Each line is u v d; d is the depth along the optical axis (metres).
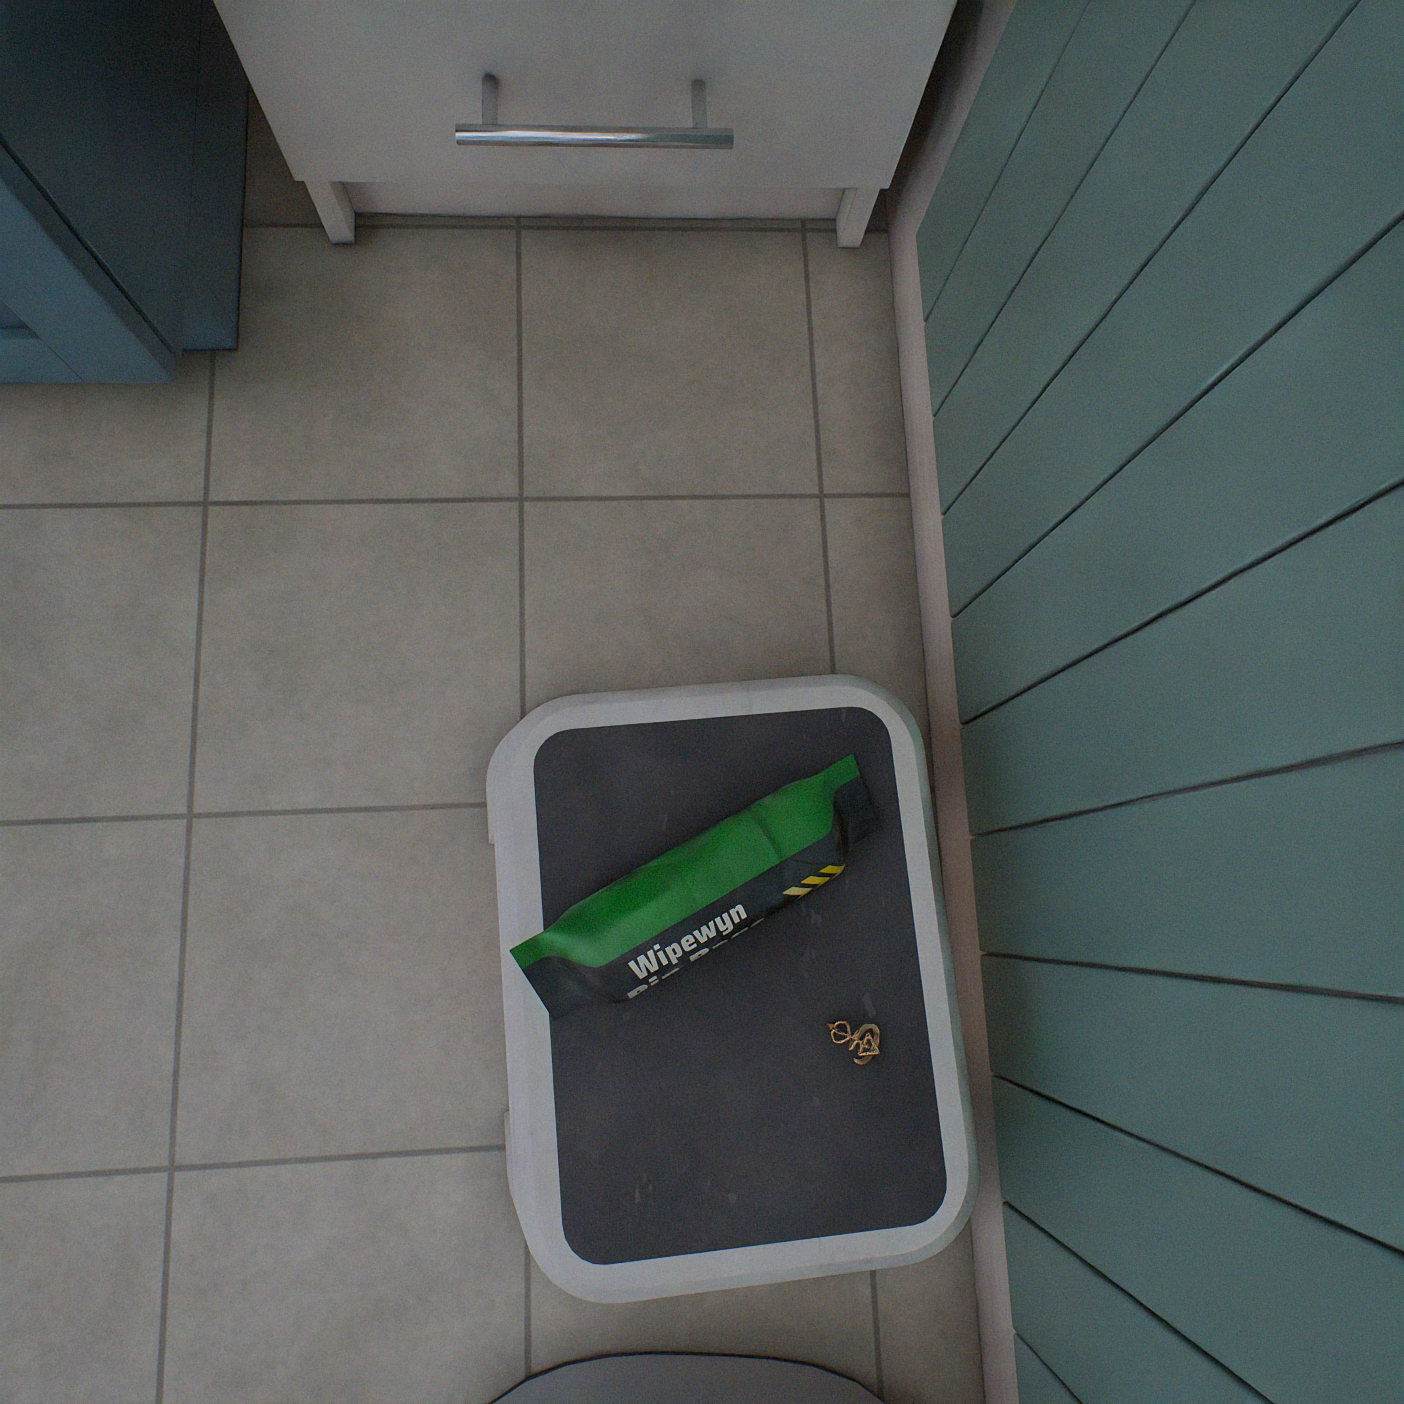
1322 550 0.349
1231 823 0.406
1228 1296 0.417
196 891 0.753
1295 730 0.365
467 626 0.803
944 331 0.735
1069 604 0.545
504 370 0.845
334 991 0.747
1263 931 0.387
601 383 0.849
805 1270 0.533
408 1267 0.718
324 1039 0.741
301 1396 0.699
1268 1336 0.392
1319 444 0.348
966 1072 0.562
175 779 0.766
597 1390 0.672
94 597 0.786
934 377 0.761
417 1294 0.715
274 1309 0.707
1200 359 0.417
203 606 0.791
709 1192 0.534
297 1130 0.728
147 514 0.801
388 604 0.802
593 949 0.502
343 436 0.824
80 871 0.750
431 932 0.759
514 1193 0.610
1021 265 0.595
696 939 0.512
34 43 0.544
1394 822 0.320
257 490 0.811
